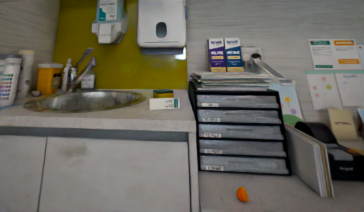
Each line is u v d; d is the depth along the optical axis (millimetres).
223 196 435
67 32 1080
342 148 539
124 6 1081
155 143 452
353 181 488
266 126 598
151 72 972
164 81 954
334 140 556
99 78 994
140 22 937
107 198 434
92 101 879
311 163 461
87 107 865
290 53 928
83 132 518
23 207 448
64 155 467
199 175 517
